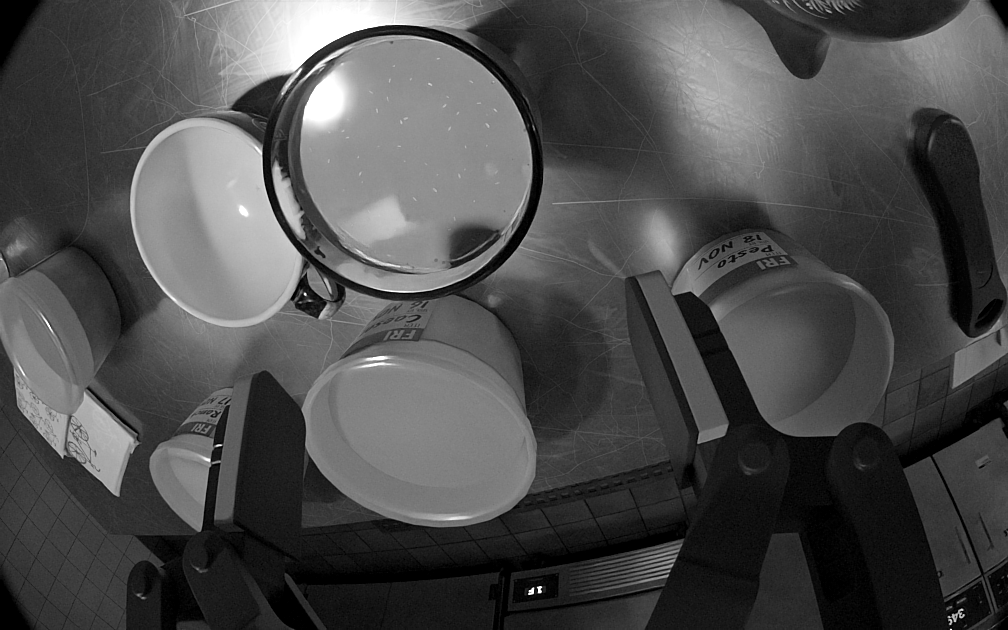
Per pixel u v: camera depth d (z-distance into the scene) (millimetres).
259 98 239
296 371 337
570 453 357
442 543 1961
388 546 2017
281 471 101
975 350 498
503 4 211
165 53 221
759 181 245
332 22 217
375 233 160
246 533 83
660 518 1784
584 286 287
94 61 218
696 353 85
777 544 1461
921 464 1362
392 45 128
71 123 241
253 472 91
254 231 270
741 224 259
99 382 375
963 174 206
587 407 333
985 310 262
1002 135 196
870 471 63
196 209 253
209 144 233
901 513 57
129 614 67
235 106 241
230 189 258
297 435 114
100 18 202
